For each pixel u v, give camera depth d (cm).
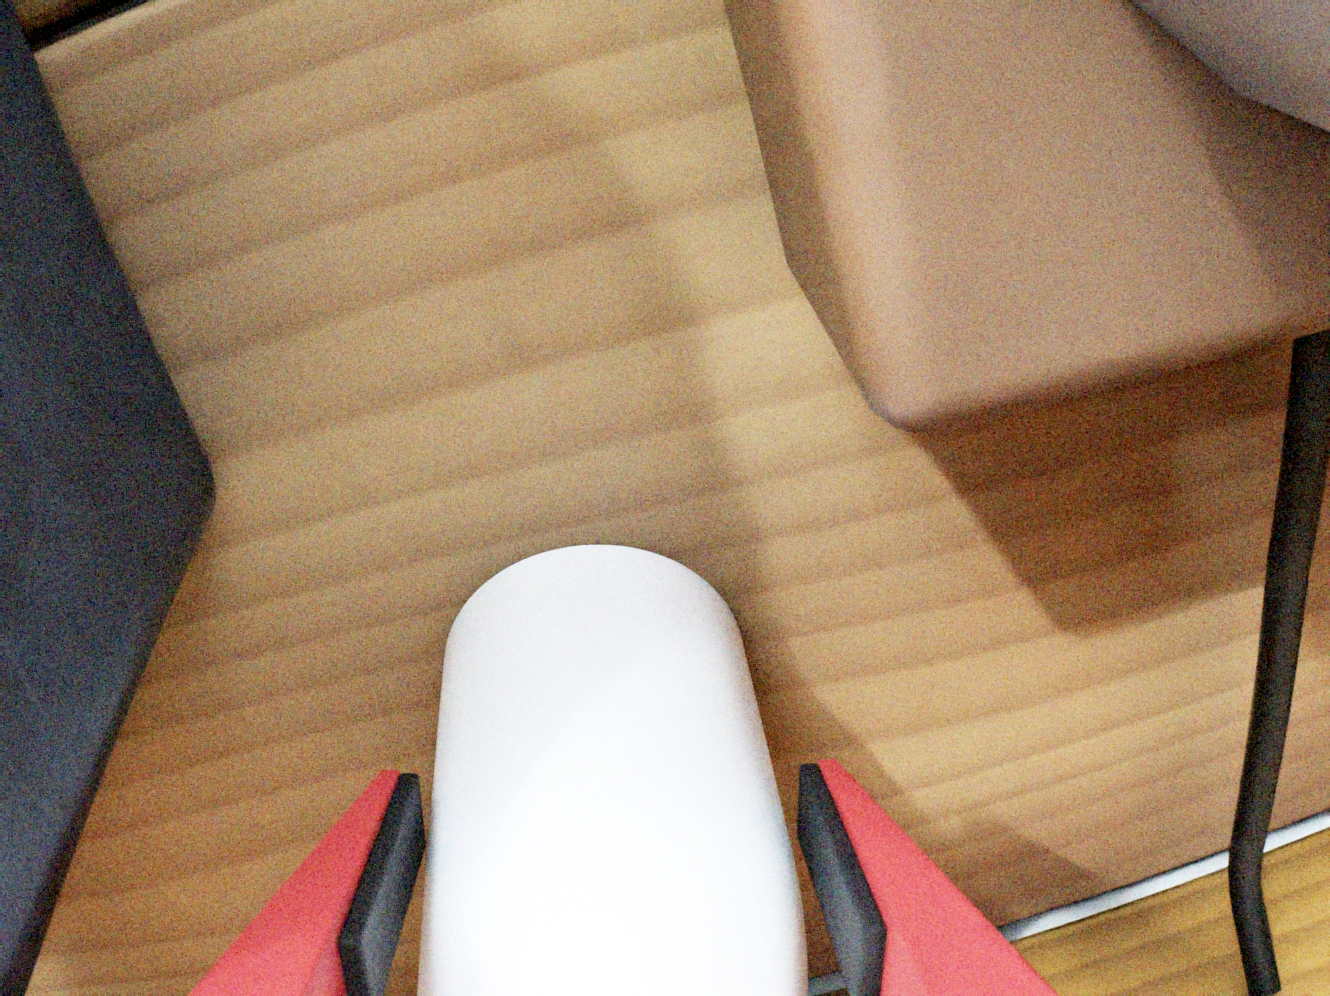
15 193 8.8
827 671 14.8
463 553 13.4
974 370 8.2
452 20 10.3
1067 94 7.2
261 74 10.4
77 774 7.8
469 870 9.8
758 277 12.0
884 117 7.2
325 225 11.3
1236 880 15.8
